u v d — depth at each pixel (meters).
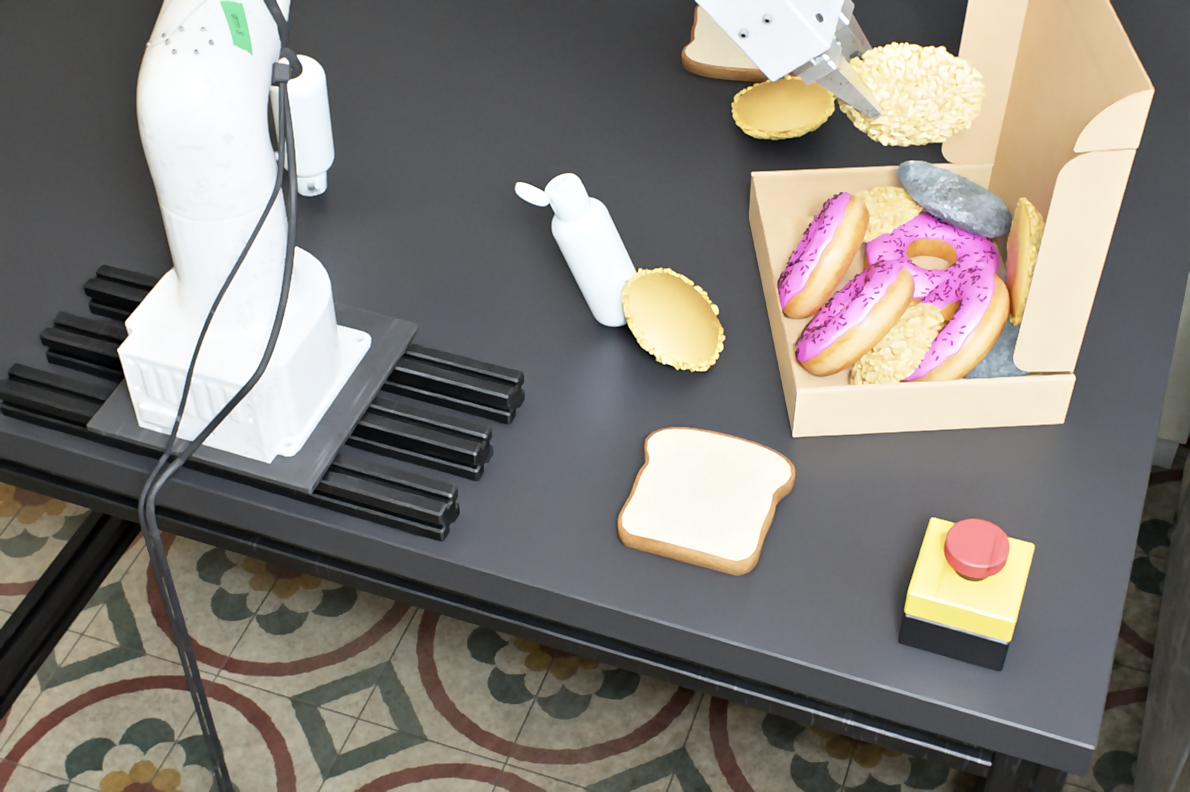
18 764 2.100
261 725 2.138
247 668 2.200
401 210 1.432
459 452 1.196
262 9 1.096
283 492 1.199
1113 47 1.110
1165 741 1.751
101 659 2.212
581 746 2.113
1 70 1.583
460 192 1.449
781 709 1.159
